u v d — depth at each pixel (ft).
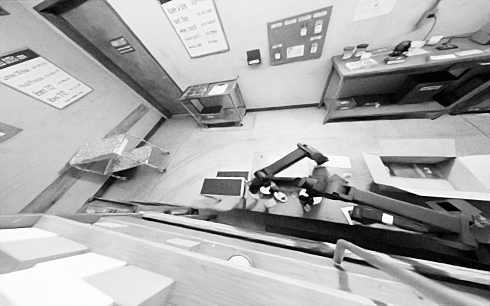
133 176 7.106
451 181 2.147
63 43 5.590
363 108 5.774
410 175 2.370
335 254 1.063
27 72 4.780
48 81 5.207
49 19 5.001
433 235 1.084
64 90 5.587
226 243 1.296
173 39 5.140
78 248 0.983
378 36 4.321
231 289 0.703
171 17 4.494
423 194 1.675
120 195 6.465
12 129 4.510
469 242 0.886
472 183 1.909
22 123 4.707
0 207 4.338
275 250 1.278
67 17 5.255
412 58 3.798
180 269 0.807
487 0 3.409
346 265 1.118
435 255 2.810
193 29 4.733
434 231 1.131
